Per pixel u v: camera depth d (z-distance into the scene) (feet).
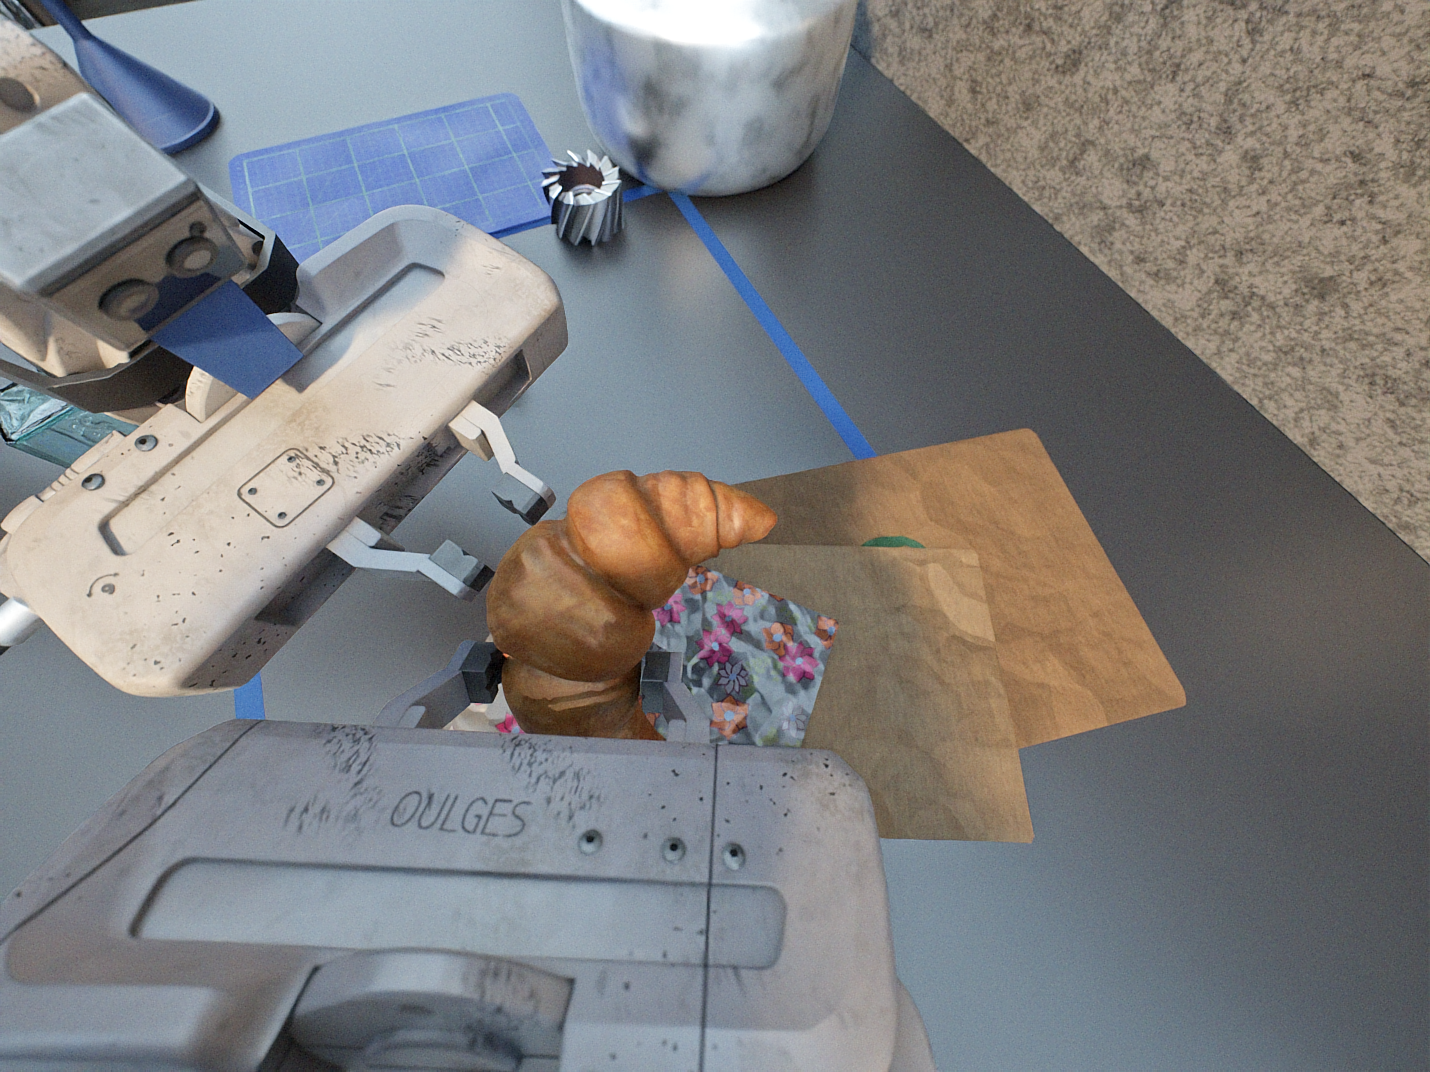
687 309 1.415
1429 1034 0.803
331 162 1.639
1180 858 0.896
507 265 0.667
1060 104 1.434
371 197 1.572
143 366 0.568
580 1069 0.298
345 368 0.599
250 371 0.528
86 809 0.900
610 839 0.409
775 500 1.169
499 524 1.138
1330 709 1.003
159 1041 0.274
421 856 0.391
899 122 1.799
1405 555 1.142
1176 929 0.854
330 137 1.694
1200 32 1.131
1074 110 1.409
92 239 0.347
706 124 1.353
